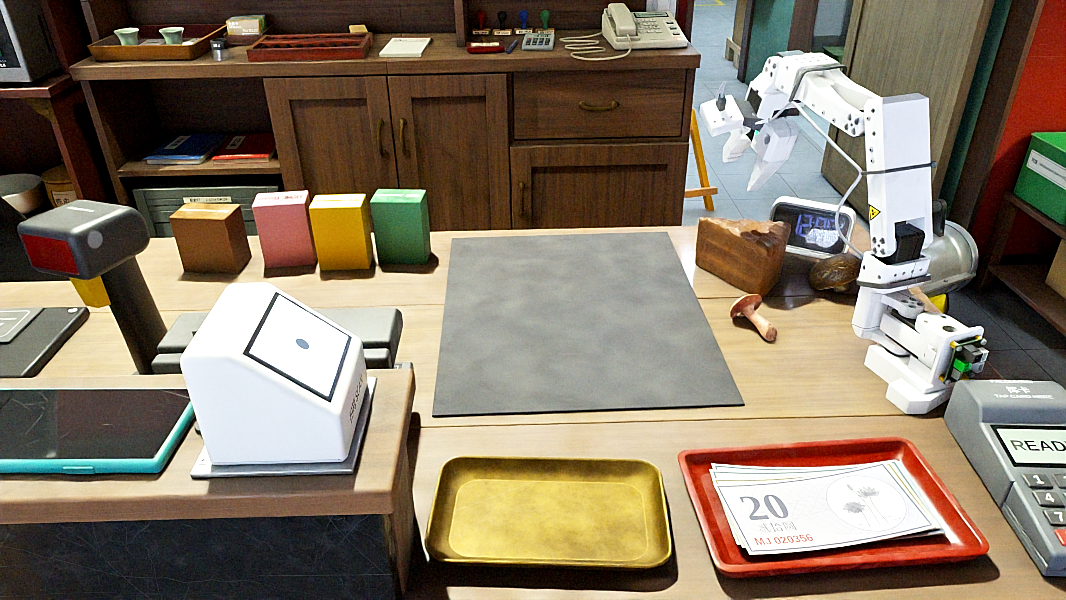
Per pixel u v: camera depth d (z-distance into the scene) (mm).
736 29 5341
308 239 934
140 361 720
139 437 463
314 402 427
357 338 496
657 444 657
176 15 2131
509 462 623
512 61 1892
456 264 942
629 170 2058
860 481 599
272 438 436
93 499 434
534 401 706
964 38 2411
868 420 681
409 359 772
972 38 2369
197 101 2265
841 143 3368
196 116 2288
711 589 528
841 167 3350
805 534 556
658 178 2072
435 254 973
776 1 4361
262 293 464
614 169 2056
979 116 2473
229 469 446
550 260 948
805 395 713
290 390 421
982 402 614
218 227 902
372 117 1959
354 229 912
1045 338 2381
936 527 555
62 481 445
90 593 492
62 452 452
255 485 440
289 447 440
